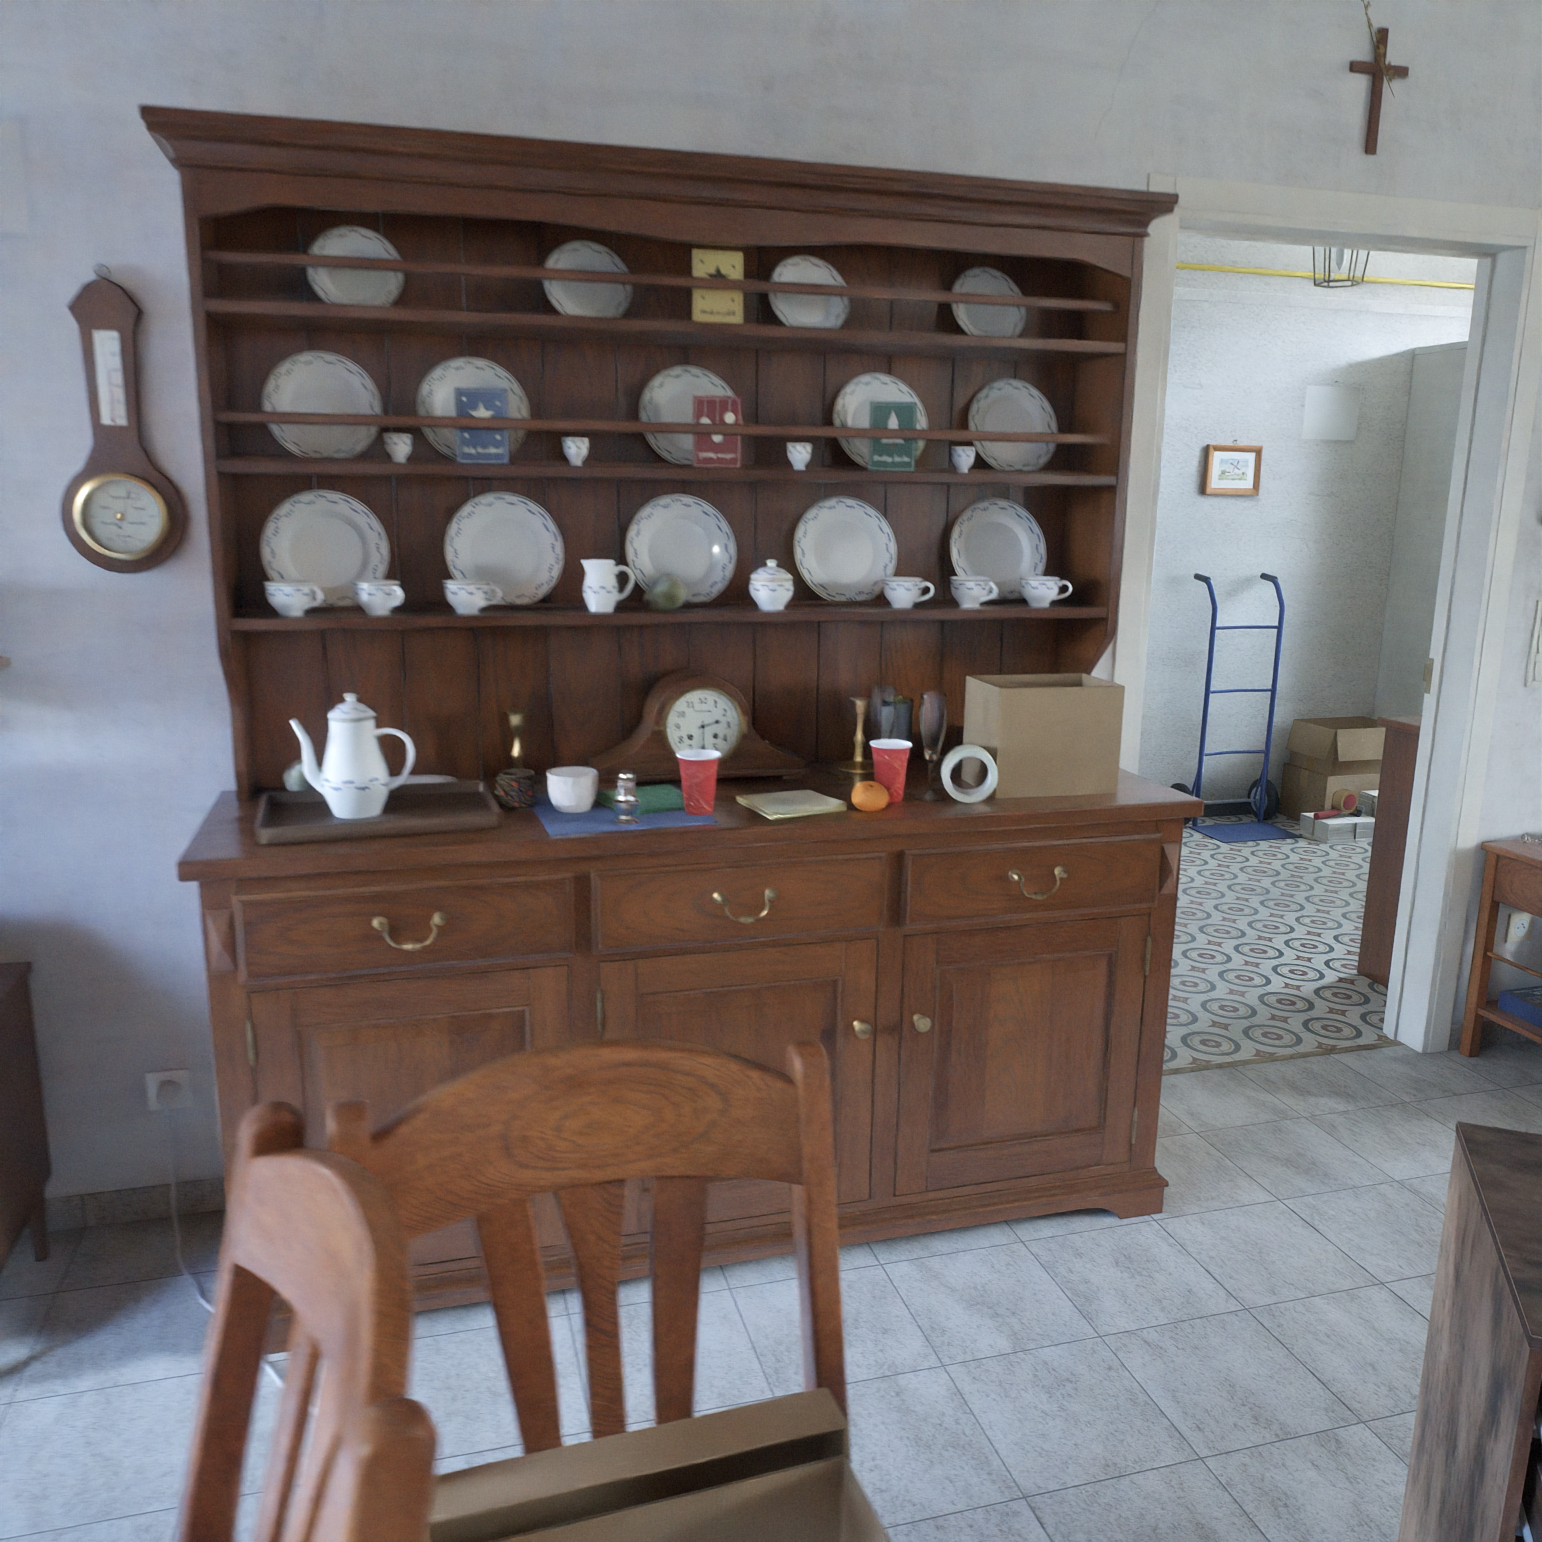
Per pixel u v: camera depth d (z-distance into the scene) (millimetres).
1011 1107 2518
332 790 2183
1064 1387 2131
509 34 2323
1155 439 2839
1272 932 4400
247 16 2205
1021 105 2607
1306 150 2800
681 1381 1172
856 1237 2462
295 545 2359
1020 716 2424
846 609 2511
